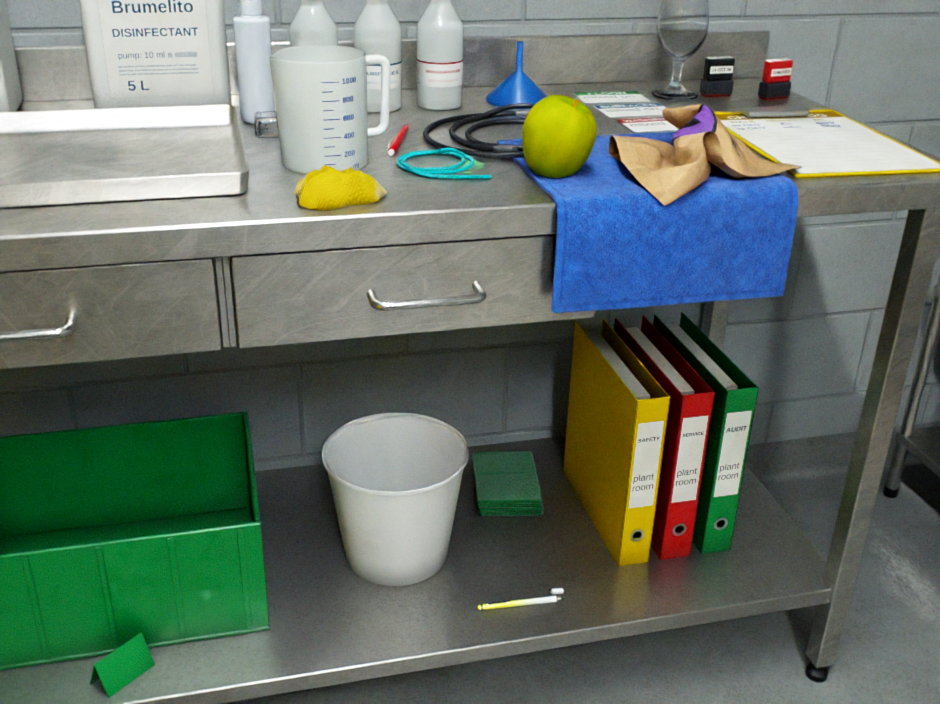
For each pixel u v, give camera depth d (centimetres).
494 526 179.1
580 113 122.0
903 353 146.3
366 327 122.3
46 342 113.4
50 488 169.7
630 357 170.6
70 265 109.0
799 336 214.1
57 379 178.1
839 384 222.7
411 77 167.7
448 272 121.7
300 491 187.0
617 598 163.2
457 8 166.3
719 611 162.3
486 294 124.3
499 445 202.5
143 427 168.8
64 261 108.7
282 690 147.3
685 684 174.1
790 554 174.3
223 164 128.7
